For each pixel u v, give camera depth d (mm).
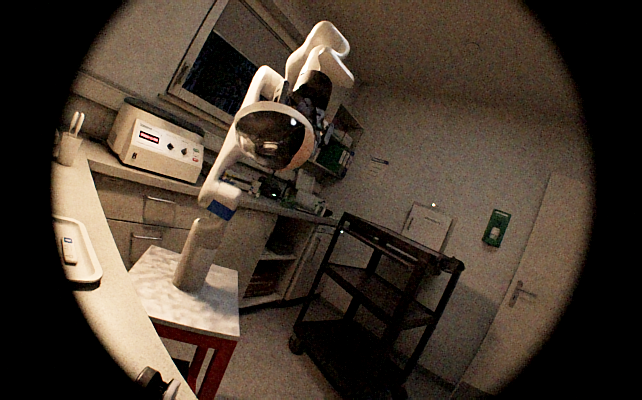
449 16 1465
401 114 2605
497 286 1786
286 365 1430
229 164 691
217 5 1483
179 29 1293
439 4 1409
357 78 2825
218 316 603
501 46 1480
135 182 899
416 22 1653
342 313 2385
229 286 774
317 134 447
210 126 1667
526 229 1776
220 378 560
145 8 1104
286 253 2000
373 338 2168
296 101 429
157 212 1007
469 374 1576
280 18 1870
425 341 1449
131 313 255
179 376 209
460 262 1428
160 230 1041
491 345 1564
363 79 2838
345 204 2688
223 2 1505
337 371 1283
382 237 1373
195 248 635
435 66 2042
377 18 1785
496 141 2050
